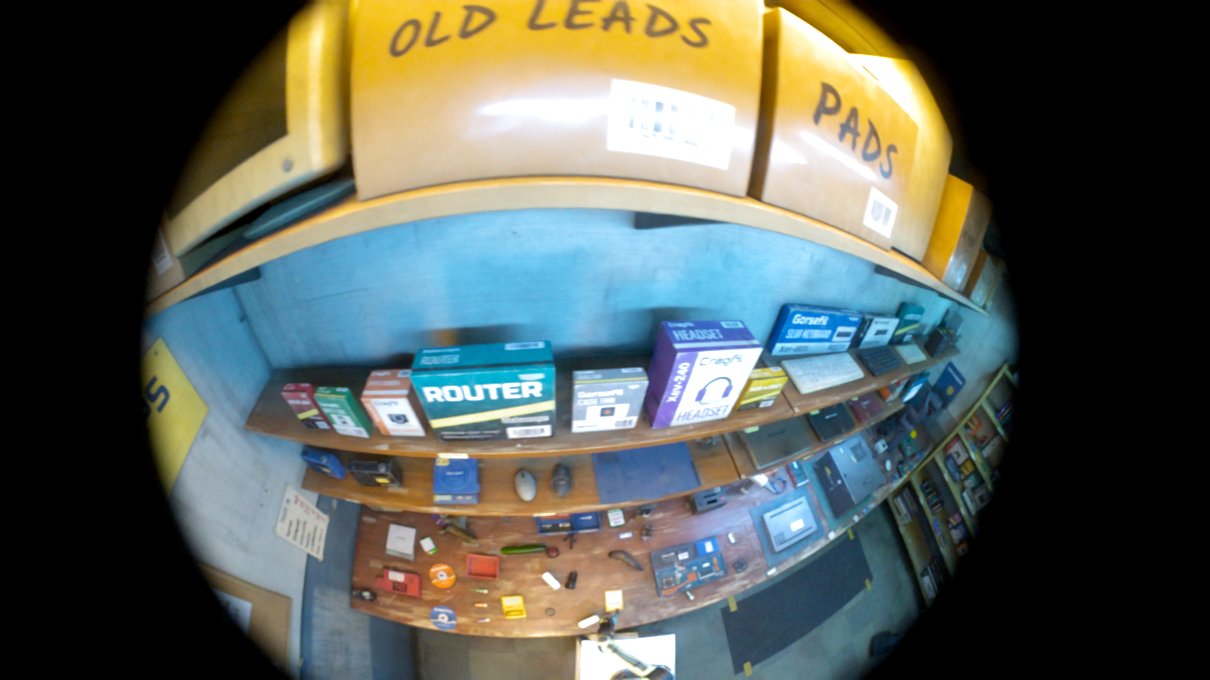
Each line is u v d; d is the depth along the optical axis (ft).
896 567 3.443
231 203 0.400
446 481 2.736
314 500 2.535
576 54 0.500
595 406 1.893
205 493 0.799
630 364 2.583
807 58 0.430
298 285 1.738
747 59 0.474
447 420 1.765
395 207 0.631
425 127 0.578
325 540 2.452
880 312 2.882
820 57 0.410
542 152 0.683
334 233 0.622
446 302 2.141
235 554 0.865
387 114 0.519
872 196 0.758
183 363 0.815
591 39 0.469
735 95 0.566
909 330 3.090
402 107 0.519
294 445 2.422
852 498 3.307
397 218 0.652
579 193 0.697
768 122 0.658
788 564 3.166
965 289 1.574
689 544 3.684
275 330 1.922
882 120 0.501
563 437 2.015
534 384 1.668
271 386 1.989
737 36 0.423
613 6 0.392
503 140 0.647
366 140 0.551
